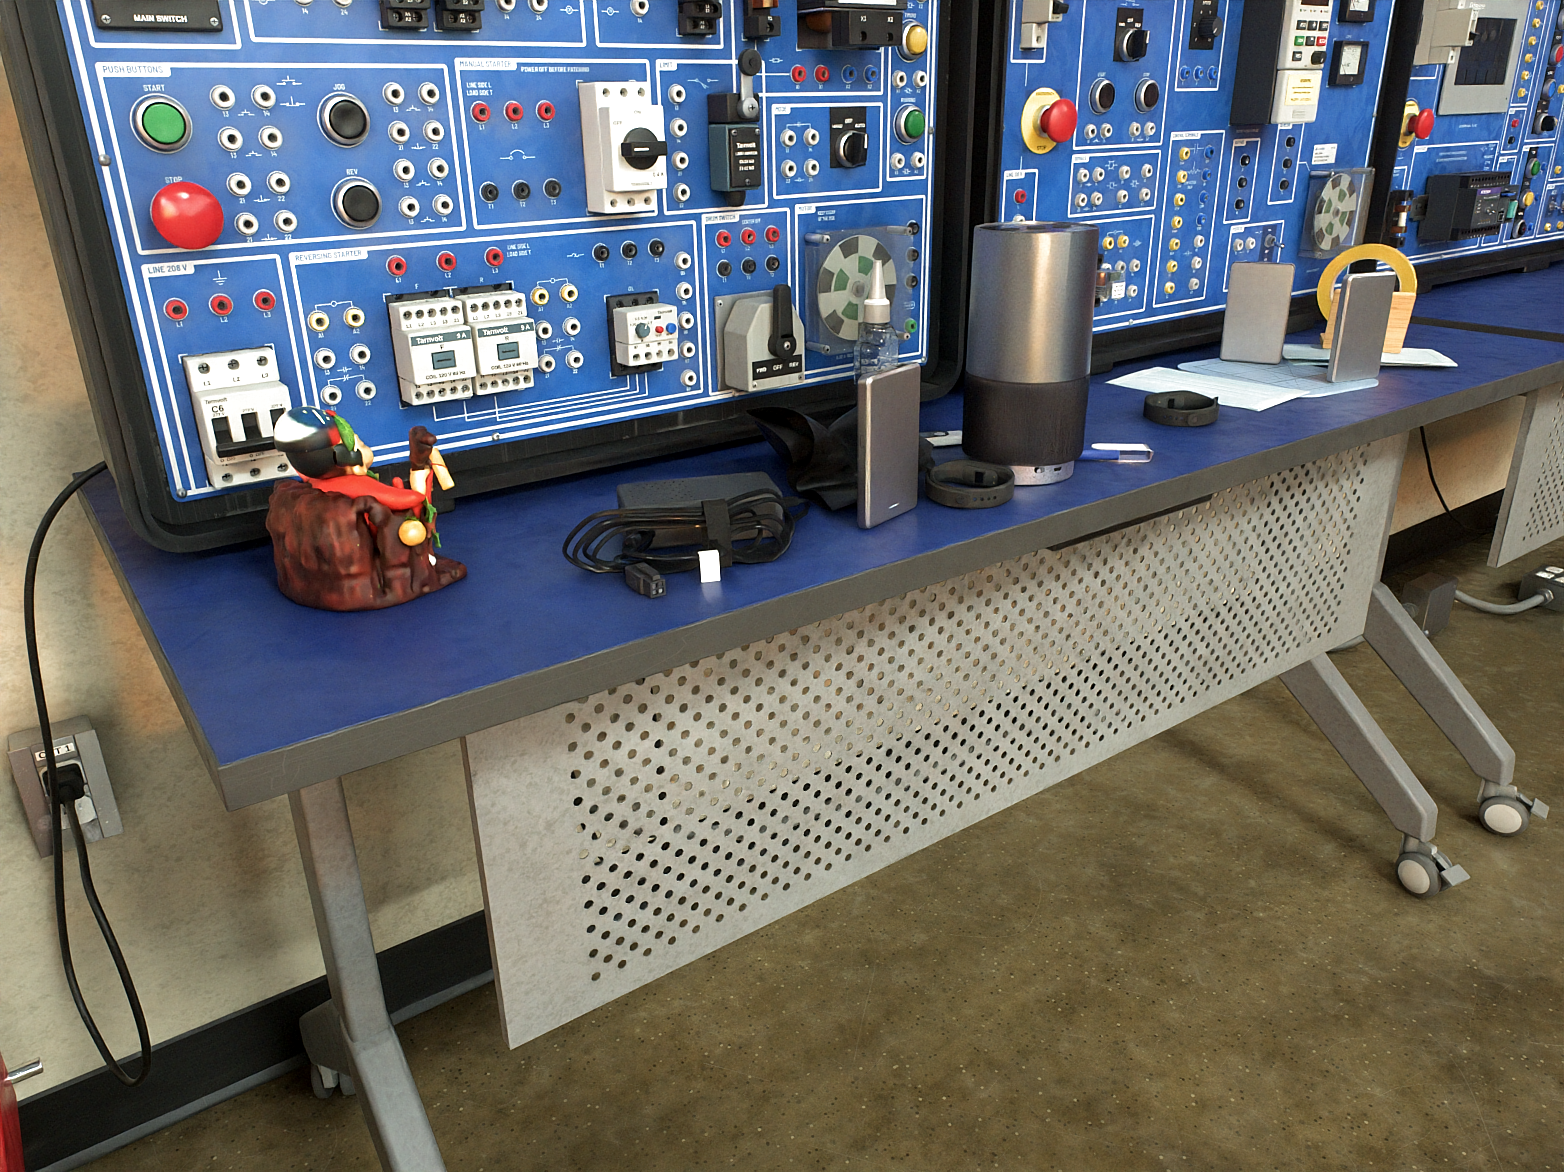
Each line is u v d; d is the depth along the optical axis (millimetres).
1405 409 1092
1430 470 2444
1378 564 1759
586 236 870
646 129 820
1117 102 1162
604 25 829
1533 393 1594
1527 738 1956
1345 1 1322
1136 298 1273
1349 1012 1377
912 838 1064
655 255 909
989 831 1736
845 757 976
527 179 830
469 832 1385
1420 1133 1214
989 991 1422
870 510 798
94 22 655
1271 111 1236
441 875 1380
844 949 1498
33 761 1032
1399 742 1952
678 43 866
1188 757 1921
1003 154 1093
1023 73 1077
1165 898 1581
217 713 573
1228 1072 1296
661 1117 1253
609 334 906
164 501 756
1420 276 1721
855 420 907
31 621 949
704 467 954
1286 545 1307
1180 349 1372
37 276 963
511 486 916
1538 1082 1274
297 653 636
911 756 1027
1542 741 1946
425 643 645
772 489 764
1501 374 1215
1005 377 857
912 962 1473
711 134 900
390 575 692
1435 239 1669
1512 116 1752
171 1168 1205
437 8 755
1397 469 1700
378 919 1347
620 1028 1377
